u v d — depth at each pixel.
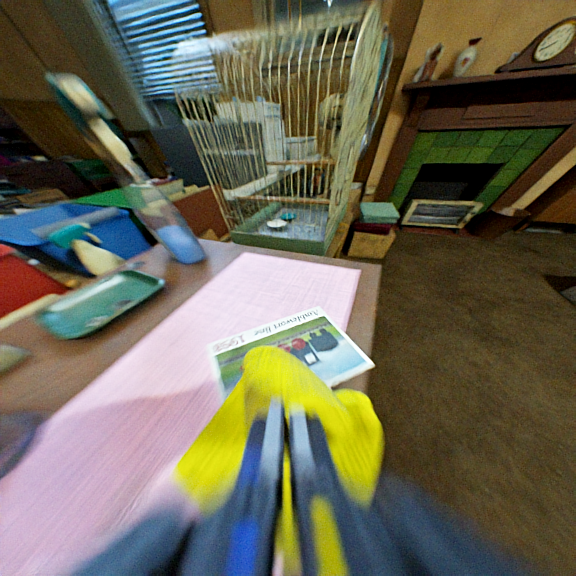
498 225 1.546
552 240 1.615
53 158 2.188
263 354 0.148
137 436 0.147
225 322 0.229
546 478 0.574
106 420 0.156
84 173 2.633
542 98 1.141
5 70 1.979
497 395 0.748
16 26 1.952
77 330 0.226
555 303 1.090
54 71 2.202
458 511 0.534
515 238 1.666
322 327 0.217
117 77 1.936
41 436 0.150
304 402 0.085
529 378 0.791
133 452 0.140
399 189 1.819
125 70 1.851
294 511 0.052
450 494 0.558
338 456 0.133
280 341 0.205
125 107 2.155
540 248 1.529
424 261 1.460
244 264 0.324
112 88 2.031
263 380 0.114
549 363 0.834
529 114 1.204
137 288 0.284
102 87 2.182
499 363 0.843
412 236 1.774
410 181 1.735
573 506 0.532
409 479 0.585
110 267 0.529
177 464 0.133
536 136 1.284
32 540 0.111
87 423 0.155
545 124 1.215
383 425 0.690
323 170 1.980
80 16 1.634
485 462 0.606
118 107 2.194
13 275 0.465
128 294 0.275
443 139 1.438
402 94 1.322
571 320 0.998
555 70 0.975
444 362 0.857
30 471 0.134
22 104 2.121
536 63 0.998
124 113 2.224
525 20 0.982
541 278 1.257
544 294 1.147
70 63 2.079
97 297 0.273
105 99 2.269
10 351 0.196
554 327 0.970
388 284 1.275
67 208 0.742
